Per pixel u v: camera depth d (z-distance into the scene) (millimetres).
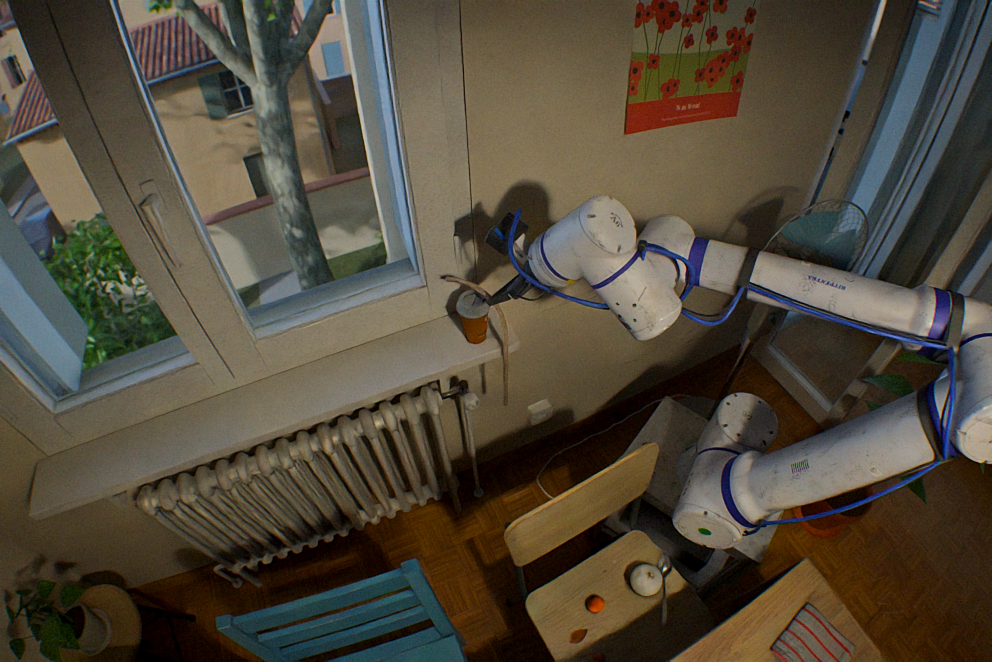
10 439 769
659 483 1205
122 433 915
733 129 1175
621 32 847
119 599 1015
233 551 1262
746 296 726
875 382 1202
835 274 645
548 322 1381
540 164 993
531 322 1346
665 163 1154
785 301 661
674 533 1396
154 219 627
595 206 664
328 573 1538
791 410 1993
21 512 901
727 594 1453
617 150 1058
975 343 490
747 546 1063
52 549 1043
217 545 1197
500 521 1693
